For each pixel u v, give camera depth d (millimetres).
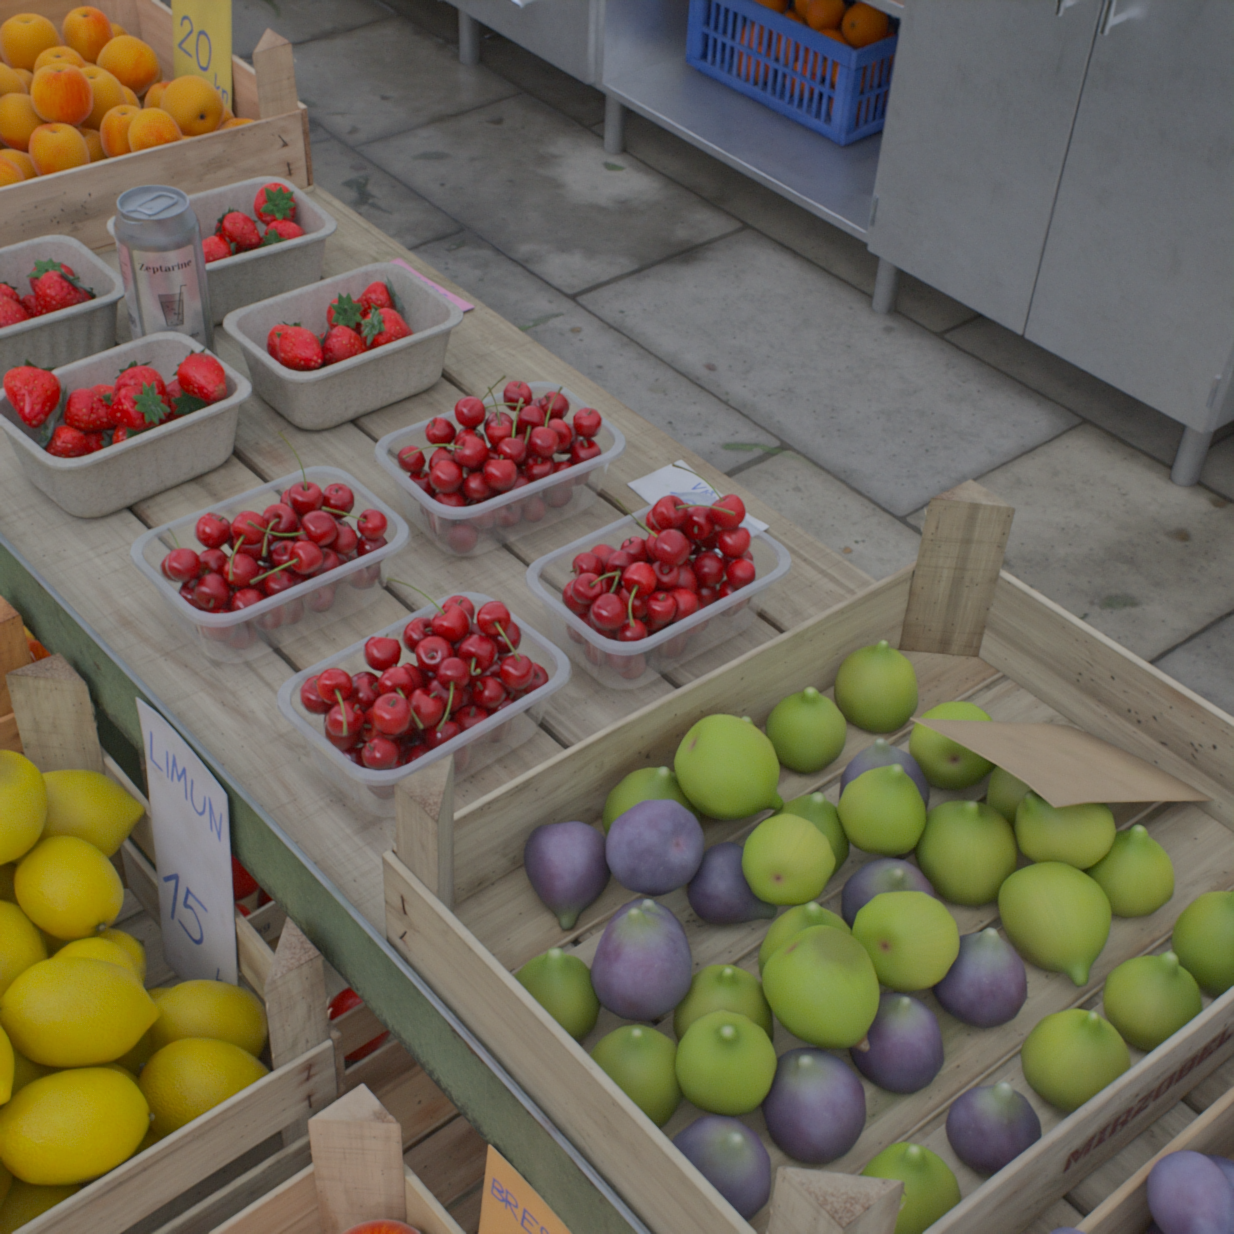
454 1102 894
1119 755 998
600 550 1063
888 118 2803
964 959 859
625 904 883
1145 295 2566
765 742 915
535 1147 834
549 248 3176
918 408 2849
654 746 965
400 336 1225
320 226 1345
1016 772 880
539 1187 850
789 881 873
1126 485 2714
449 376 1296
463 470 1164
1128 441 2800
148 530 1149
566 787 930
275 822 945
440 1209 957
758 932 917
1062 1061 824
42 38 1508
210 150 1405
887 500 2665
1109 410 2862
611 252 3175
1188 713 972
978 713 979
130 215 1172
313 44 3735
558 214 3267
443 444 1116
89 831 1053
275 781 989
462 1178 1412
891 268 3001
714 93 3315
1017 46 2569
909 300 3091
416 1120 1448
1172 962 851
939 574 1042
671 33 3380
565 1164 814
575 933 912
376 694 959
